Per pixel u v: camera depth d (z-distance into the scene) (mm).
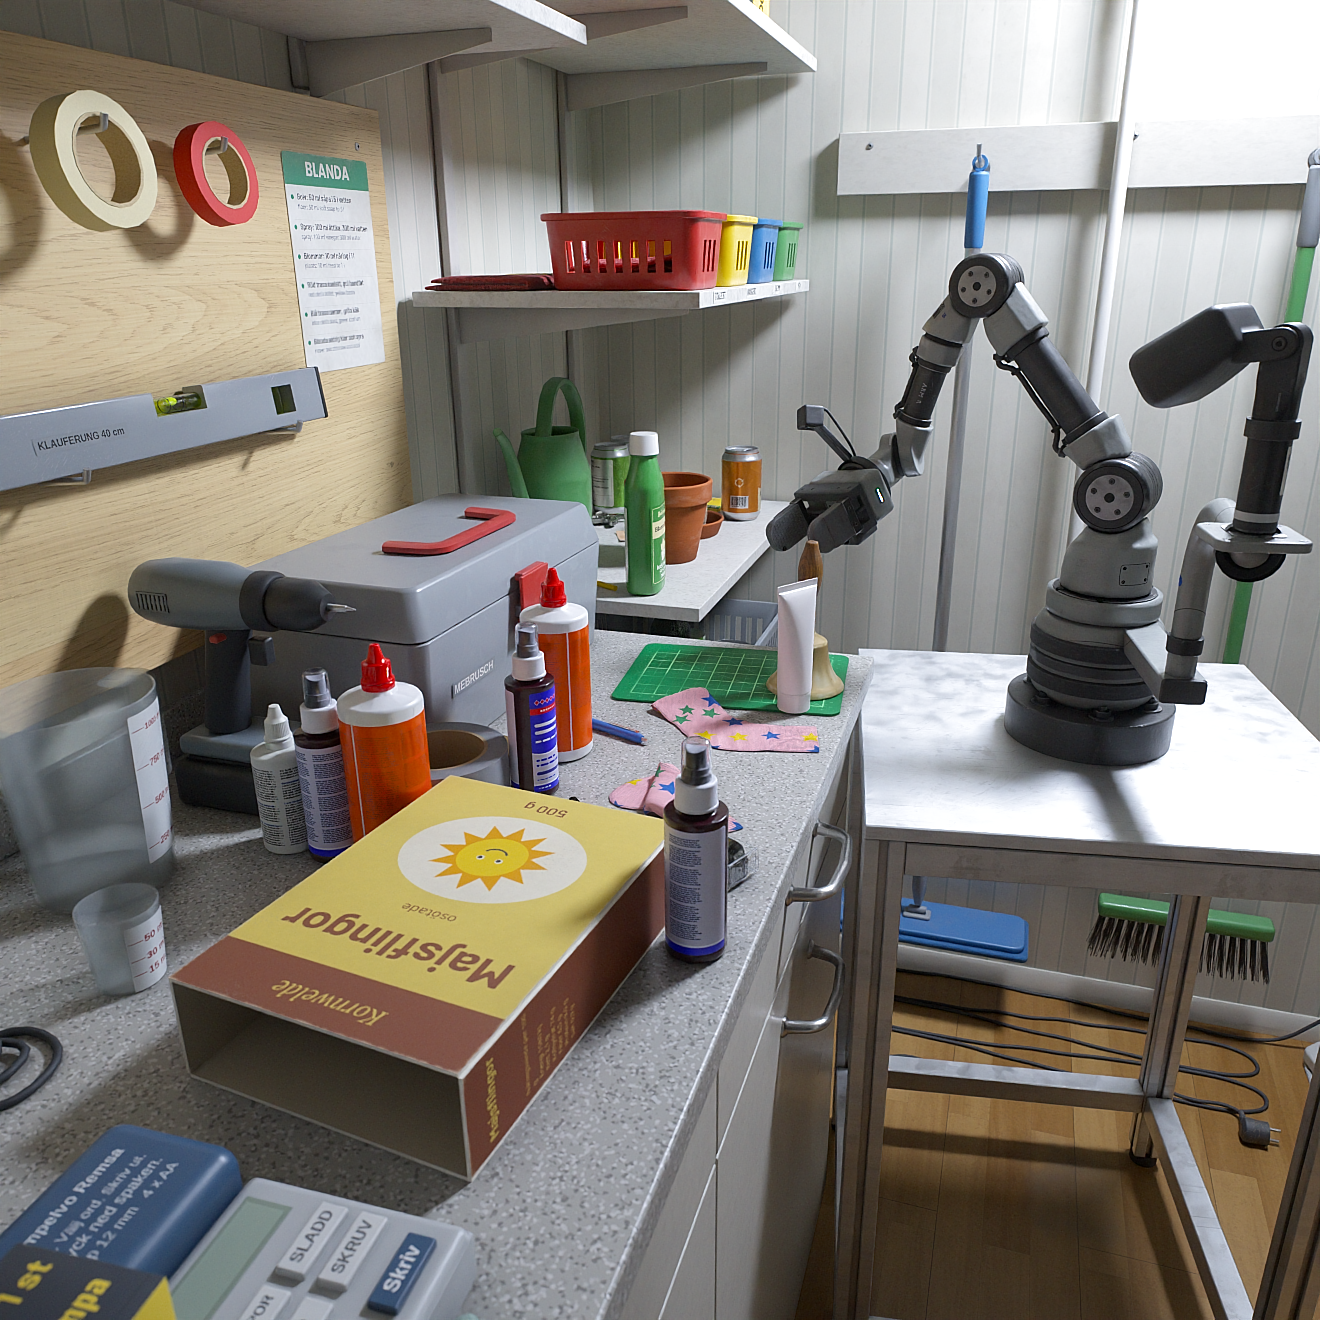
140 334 902
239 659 891
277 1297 446
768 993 927
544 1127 580
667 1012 668
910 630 1932
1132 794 1091
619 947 681
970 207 1589
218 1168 496
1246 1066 1895
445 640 965
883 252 1737
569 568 1198
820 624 1981
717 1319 853
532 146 1615
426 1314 447
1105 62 1561
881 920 1079
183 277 941
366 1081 611
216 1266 464
